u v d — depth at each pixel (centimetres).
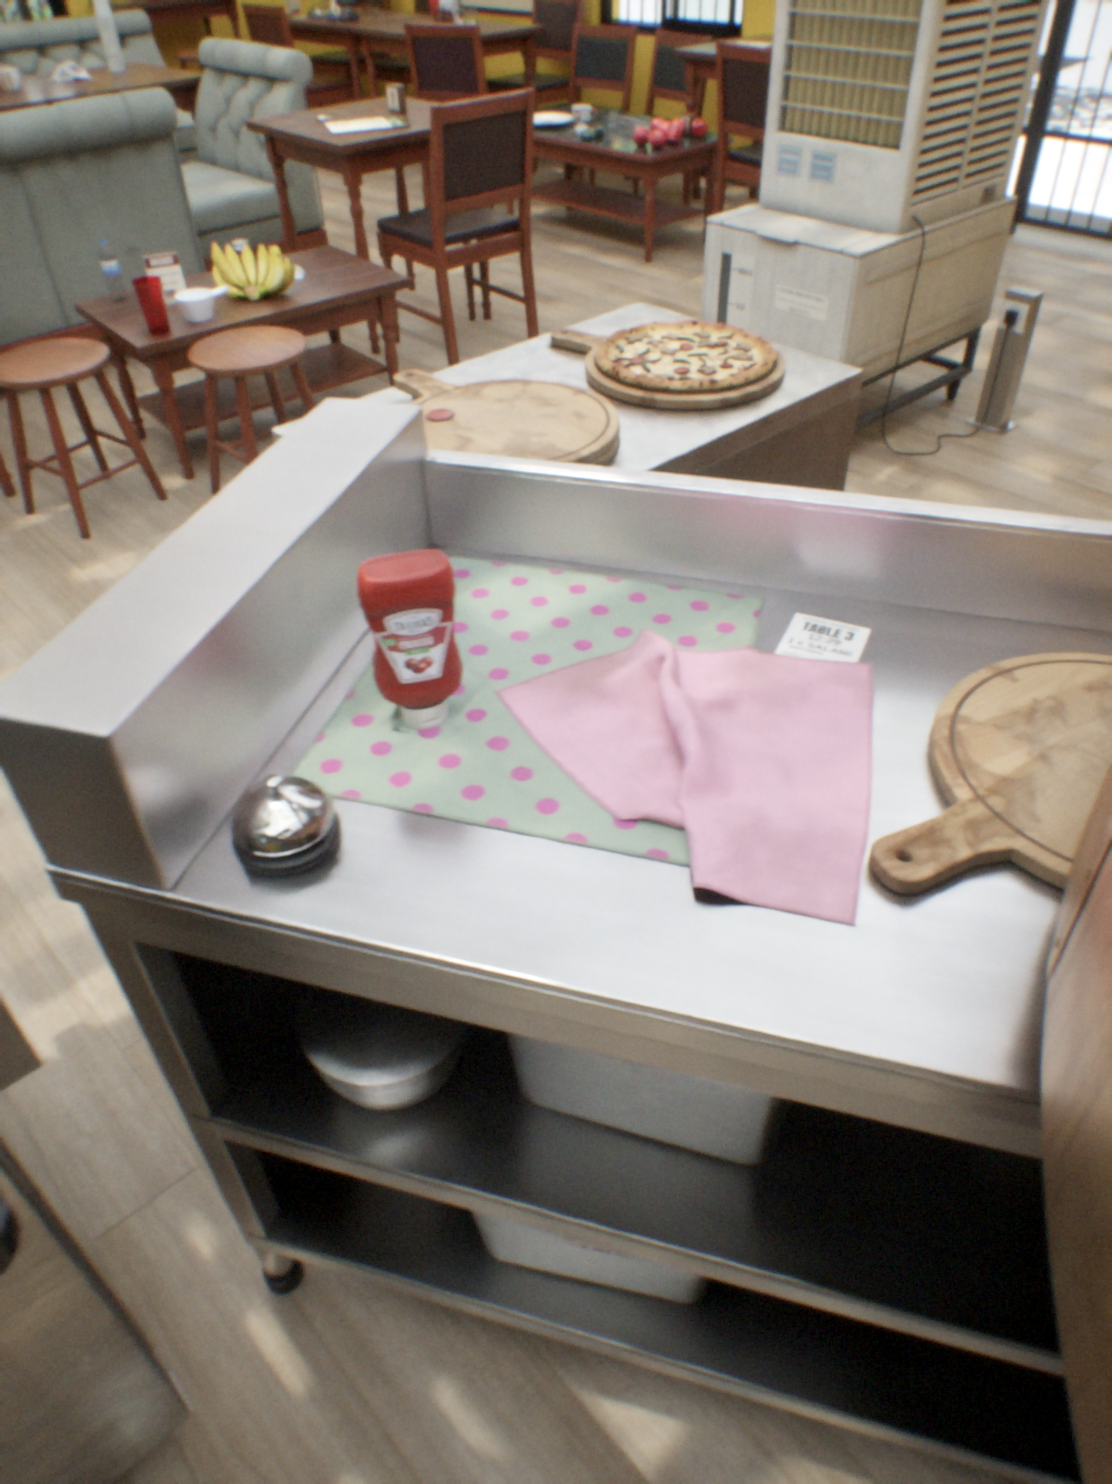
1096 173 615.0
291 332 299.1
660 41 560.4
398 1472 125.7
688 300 451.0
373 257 513.5
